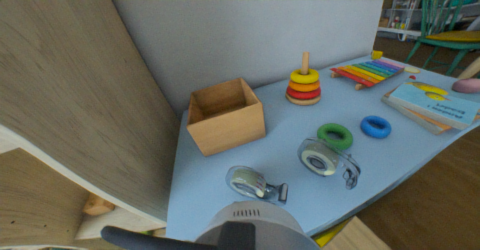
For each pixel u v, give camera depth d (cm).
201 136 26.9
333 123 27.7
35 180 25.6
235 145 30.9
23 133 8.9
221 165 28.1
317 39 49.1
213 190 24.0
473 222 34.5
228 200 22.1
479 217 35.0
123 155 21.1
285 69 53.3
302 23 44.5
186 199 23.5
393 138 23.1
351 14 46.0
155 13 33.8
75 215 31.6
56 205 28.0
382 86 36.6
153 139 31.5
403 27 186.8
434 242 33.4
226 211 8.9
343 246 18.5
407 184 49.7
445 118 19.5
